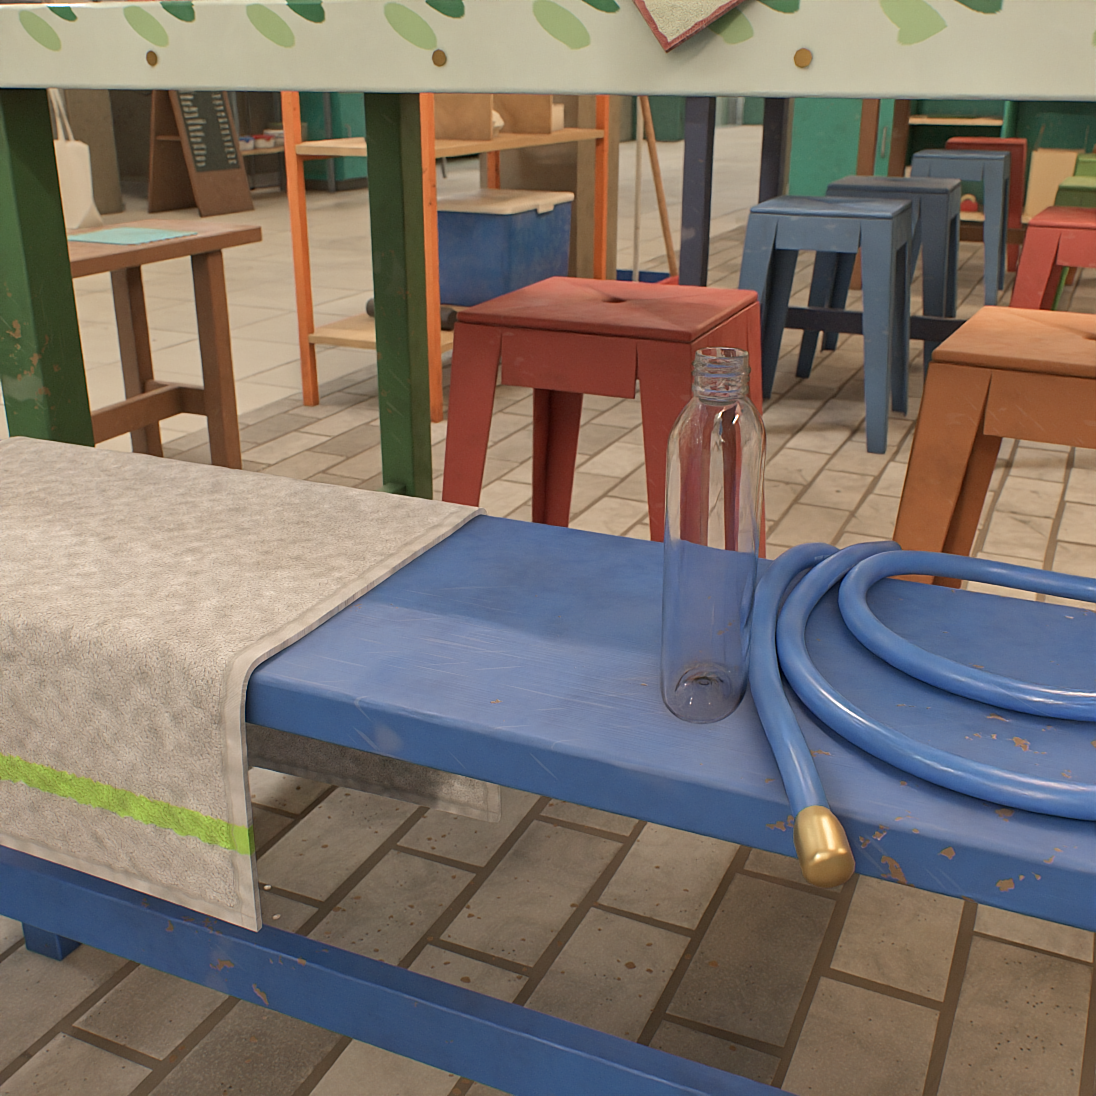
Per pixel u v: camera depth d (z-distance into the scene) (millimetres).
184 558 684
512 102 2922
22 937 1061
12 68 874
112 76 839
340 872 1145
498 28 714
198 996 994
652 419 1285
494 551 707
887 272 2289
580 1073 713
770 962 1032
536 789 517
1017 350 1166
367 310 2786
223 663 567
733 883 1131
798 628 581
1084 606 1718
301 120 7223
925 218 2761
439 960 1032
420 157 1490
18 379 1024
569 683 556
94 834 634
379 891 1121
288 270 4510
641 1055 706
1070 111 5561
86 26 835
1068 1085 909
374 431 2526
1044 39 600
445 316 2662
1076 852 437
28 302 991
